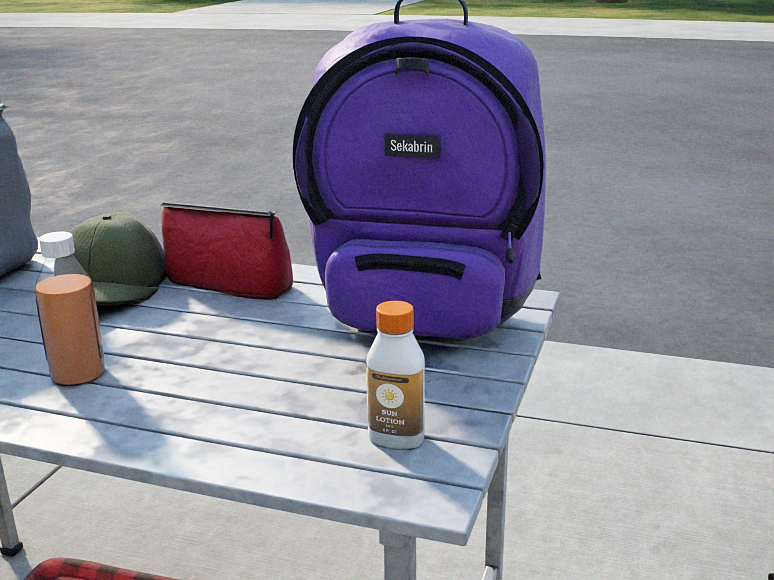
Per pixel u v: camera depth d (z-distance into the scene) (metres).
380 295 1.019
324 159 1.001
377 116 0.962
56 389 0.974
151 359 1.043
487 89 0.930
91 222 1.228
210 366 1.021
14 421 0.911
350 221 1.026
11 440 0.876
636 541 1.733
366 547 1.733
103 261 1.187
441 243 1.011
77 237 1.208
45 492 1.917
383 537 0.779
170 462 0.837
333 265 1.022
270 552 1.724
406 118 0.955
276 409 0.927
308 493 0.788
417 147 0.958
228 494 0.802
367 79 0.953
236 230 1.185
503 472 1.287
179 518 1.828
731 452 2.018
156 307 1.187
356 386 0.970
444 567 1.675
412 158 0.969
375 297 1.022
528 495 1.883
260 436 0.878
